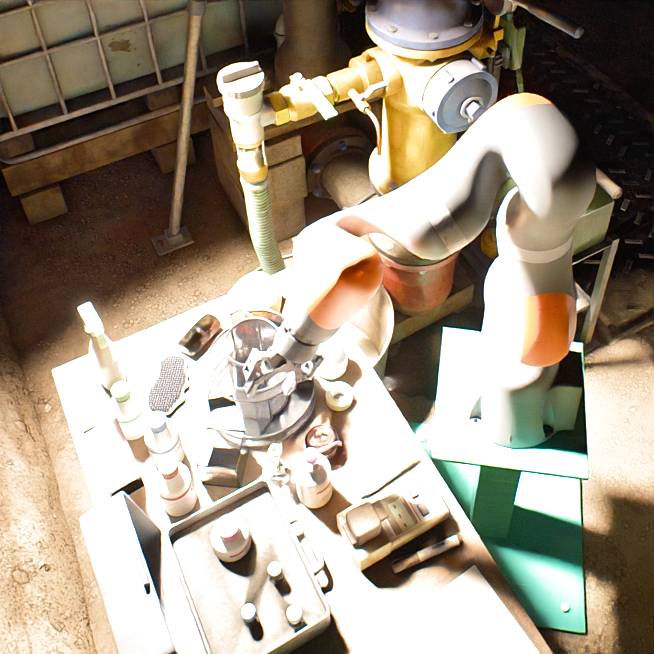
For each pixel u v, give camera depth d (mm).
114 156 3168
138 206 3207
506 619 1453
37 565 2134
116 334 2780
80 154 3085
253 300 1828
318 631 1425
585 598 2181
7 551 2099
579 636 2115
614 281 2936
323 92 2006
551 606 2154
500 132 1381
